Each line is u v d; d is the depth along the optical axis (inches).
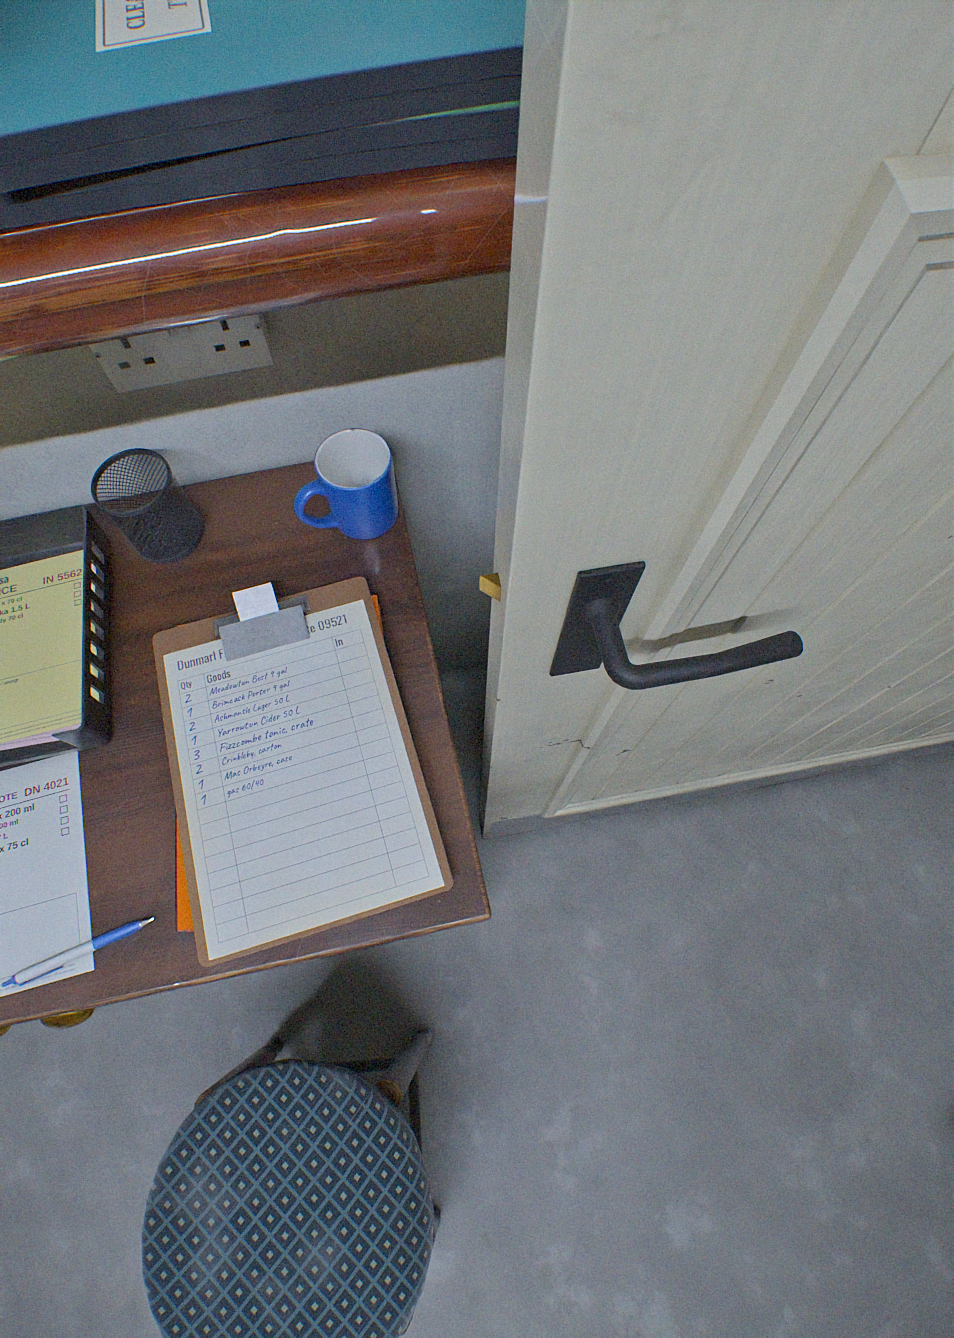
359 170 11.61
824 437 12.51
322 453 27.19
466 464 34.27
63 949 23.25
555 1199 44.20
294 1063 31.90
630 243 8.14
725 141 7.18
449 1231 43.58
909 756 54.03
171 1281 27.99
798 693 29.40
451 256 12.39
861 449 13.07
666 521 14.29
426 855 23.35
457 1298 42.16
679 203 7.76
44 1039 48.19
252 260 11.68
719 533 14.23
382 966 49.96
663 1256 42.89
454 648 54.98
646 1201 44.08
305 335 25.31
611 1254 42.97
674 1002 48.76
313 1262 28.03
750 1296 41.96
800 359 10.04
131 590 28.83
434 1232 39.89
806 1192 44.10
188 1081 47.11
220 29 10.90
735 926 50.72
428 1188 30.09
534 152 7.68
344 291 12.62
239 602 26.51
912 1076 46.63
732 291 9.07
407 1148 30.20
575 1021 48.37
